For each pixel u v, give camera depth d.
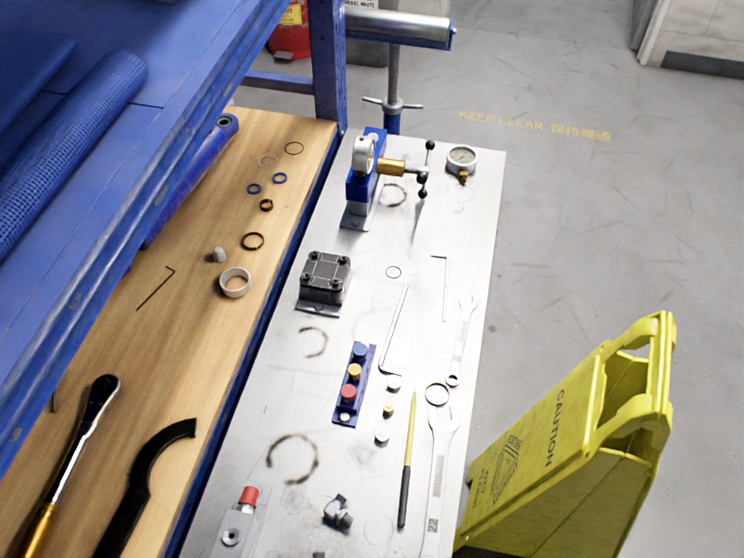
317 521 0.830
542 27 3.288
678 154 2.643
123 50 0.690
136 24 0.725
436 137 2.698
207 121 0.684
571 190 2.495
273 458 0.886
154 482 0.822
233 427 0.915
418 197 1.221
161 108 0.625
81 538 0.775
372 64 3.018
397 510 0.840
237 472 0.872
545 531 1.341
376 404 0.940
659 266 2.247
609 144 2.679
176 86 0.646
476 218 1.186
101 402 0.872
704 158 2.628
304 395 0.949
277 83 1.300
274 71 3.010
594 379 1.076
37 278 0.484
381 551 0.806
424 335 1.019
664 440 0.898
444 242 1.147
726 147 2.677
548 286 2.187
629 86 2.955
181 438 0.860
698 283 2.198
